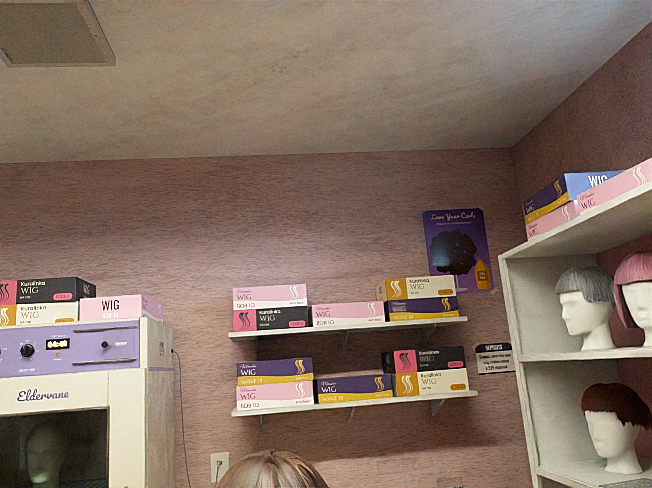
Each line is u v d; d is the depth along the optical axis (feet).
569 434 6.728
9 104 7.028
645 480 5.462
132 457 6.086
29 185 8.777
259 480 2.527
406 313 7.993
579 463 6.533
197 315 8.563
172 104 7.354
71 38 5.655
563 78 7.478
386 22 5.937
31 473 6.650
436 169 9.586
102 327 6.503
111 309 6.864
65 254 8.576
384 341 8.770
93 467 7.782
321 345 8.652
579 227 5.621
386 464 8.326
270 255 8.912
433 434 8.504
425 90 7.512
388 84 7.271
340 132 8.655
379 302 7.995
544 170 8.784
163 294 8.586
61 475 7.715
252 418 8.283
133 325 6.545
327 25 5.909
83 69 6.377
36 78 6.486
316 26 5.911
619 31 6.455
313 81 7.045
